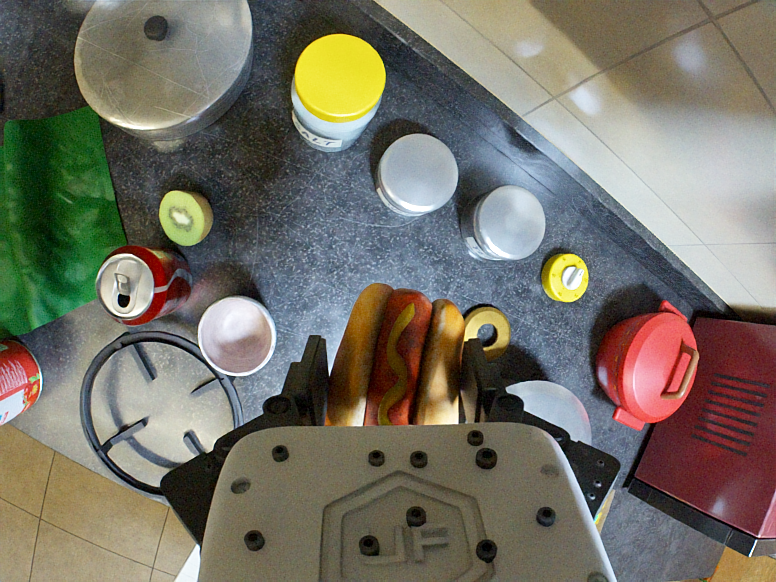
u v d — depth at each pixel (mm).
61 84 214
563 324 594
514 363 547
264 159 361
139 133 262
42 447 559
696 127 362
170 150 300
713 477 565
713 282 671
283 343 377
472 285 511
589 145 468
